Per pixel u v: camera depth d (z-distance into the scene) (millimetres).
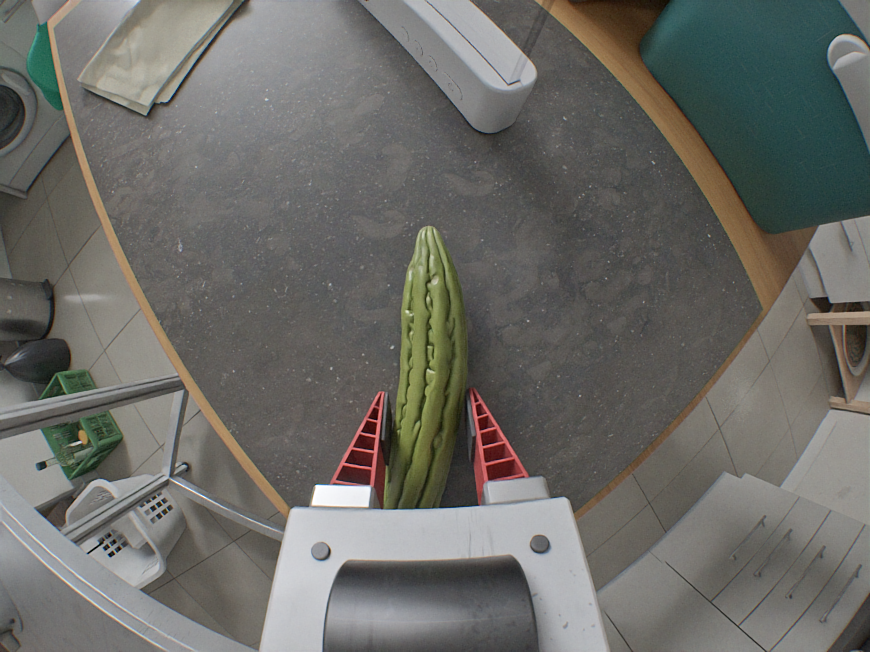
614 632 862
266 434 200
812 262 1081
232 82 198
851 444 935
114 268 1062
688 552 936
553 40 206
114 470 1061
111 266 1061
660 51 186
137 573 899
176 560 1071
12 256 1030
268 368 200
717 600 688
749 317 213
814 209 152
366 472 142
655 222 209
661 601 845
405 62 202
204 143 197
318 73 200
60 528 793
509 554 86
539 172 206
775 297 217
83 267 1054
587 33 210
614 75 211
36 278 1041
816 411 1189
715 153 209
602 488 208
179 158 197
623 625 865
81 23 188
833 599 372
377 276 202
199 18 191
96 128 193
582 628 70
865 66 58
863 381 1063
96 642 194
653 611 833
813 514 623
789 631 416
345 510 108
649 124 209
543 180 206
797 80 108
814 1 63
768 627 479
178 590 1070
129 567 909
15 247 1031
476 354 204
